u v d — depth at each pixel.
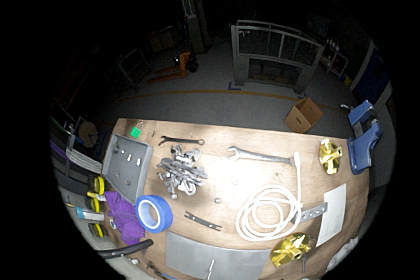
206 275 0.105
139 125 0.389
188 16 1.489
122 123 0.418
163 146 0.330
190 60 1.799
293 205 0.192
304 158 0.262
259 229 0.191
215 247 0.168
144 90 2.056
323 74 1.827
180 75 1.916
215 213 0.226
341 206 0.143
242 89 1.637
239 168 0.277
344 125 1.121
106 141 1.512
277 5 5.965
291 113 1.107
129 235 0.128
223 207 0.233
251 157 0.281
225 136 0.325
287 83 1.460
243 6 7.473
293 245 0.130
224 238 0.188
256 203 0.216
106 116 1.977
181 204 0.241
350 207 0.116
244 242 0.176
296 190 0.225
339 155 0.192
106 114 2.031
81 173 0.357
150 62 3.042
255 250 0.153
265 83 1.511
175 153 0.299
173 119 1.501
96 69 2.488
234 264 0.131
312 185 0.219
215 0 6.955
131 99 2.006
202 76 1.924
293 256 0.092
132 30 1.826
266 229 0.188
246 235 0.187
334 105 1.340
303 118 0.952
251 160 0.284
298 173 0.237
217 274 0.108
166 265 0.113
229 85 1.709
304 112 1.230
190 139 0.332
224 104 1.523
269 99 1.496
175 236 0.184
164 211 0.202
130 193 0.249
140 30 2.185
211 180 0.269
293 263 0.090
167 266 0.114
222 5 7.678
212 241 0.185
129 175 0.282
